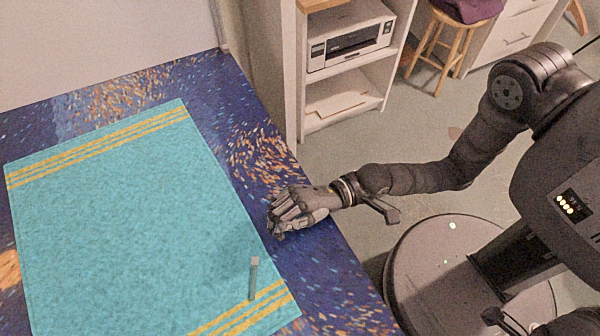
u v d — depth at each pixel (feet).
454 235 3.964
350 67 4.793
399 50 4.982
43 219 2.261
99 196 2.359
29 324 1.940
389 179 2.223
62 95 2.862
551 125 1.809
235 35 4.690
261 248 2.187
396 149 5.664
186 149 2.580
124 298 2.011
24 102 2.776
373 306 2.028
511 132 2.106
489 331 3.431
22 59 2.531
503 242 3.273
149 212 2.303
